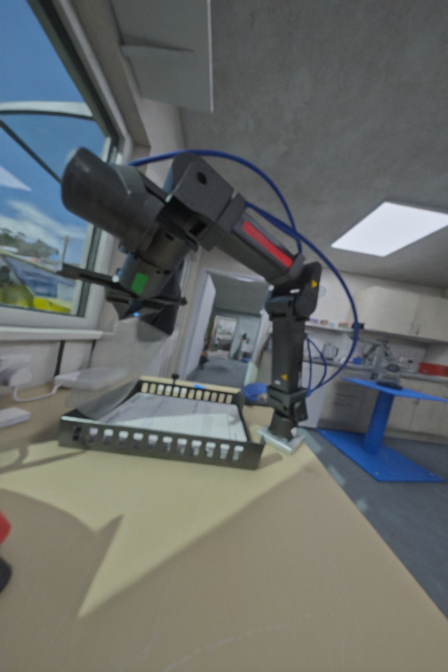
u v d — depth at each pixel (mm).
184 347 2288
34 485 212
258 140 969
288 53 667
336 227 1537
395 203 1192
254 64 706
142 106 638
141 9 446
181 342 2283
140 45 503
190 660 115
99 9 432
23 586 134
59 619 122
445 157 914
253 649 122
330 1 556
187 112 894
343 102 773
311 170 1086
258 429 435
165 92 596
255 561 172
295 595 152
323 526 217
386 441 1781
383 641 135
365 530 220
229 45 670
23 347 434
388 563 188
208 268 2243
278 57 680
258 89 774
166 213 202
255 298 4454
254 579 159
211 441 282
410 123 807
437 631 144
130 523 188
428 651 133
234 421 422
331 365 1773
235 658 118
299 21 599
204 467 283
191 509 212
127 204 152
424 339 2197
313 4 566
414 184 1073
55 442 287
